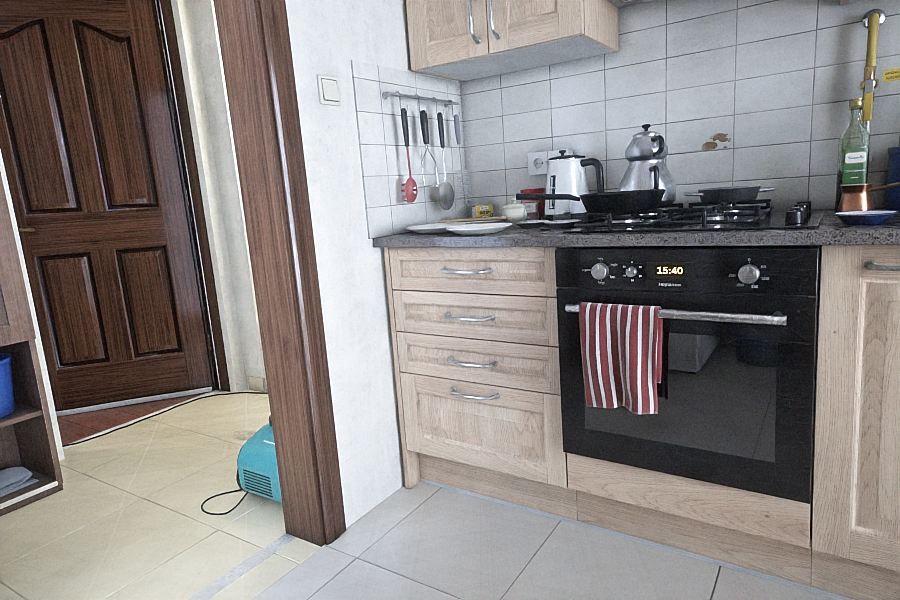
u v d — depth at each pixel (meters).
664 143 1.758
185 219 3.134
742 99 1.772
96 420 2.988
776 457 1.355
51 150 2.913
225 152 3.028
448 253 1.781
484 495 1.965
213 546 1.817
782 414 1.331
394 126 1.963
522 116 2.167
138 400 3.189
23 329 2.113
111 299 3.086
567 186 1.901
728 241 1.319
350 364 1.839
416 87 2.056
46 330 3.020
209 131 3.059
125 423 2.911
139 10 2.936
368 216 1.871
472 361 1.809
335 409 1.791
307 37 1.644
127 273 3.094
